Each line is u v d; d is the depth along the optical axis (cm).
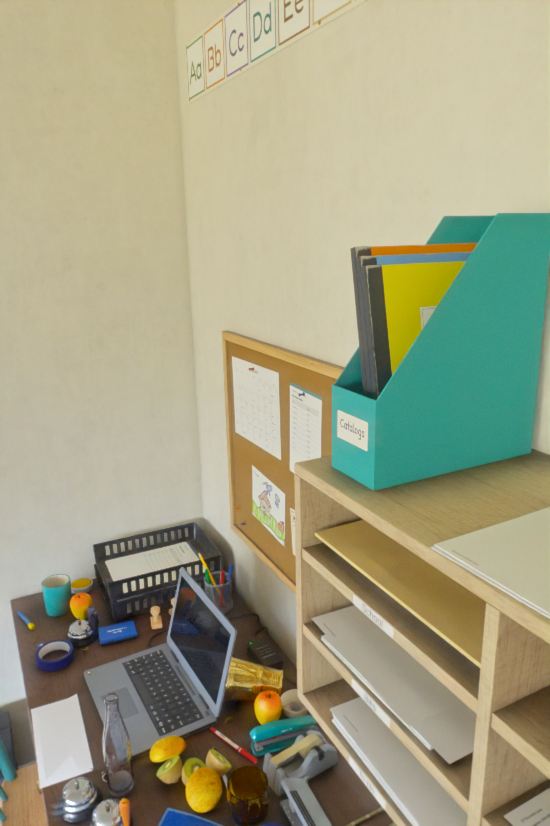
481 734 53.9
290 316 138.1
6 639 194.7
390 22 95.2
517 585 50.3
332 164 114.9
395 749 75.3
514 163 78.4
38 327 177.6
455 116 86.1
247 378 161.7
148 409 198.3
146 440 200.4
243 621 176.9
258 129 139.1
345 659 75.9
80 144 171.4
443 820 65.9
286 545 154.8
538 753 48.4
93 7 164.9
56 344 180.9
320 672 88.0
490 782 55.0
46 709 144.3
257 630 172.7
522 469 75.2
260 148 139.5
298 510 80.1
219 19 148.7
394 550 75.3
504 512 63.9
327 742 128.8
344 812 117.3
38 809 151.8
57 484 190.6
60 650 165.9
